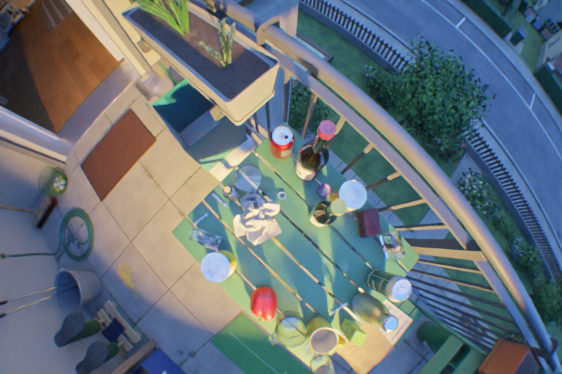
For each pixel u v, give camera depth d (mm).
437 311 1237
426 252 722
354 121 551
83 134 1502
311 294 673
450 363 1029
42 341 813
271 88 618
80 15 1013
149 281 1362
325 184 711
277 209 689
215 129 842
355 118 552
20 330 725
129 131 1496
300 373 1278
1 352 530
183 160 1470
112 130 1495
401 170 534
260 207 653
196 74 538
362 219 663
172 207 1429
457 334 727
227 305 1347
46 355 772
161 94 1542
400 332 892
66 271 1158
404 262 688
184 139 1135
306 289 675
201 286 1362
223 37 479
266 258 688
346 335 587
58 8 1787
